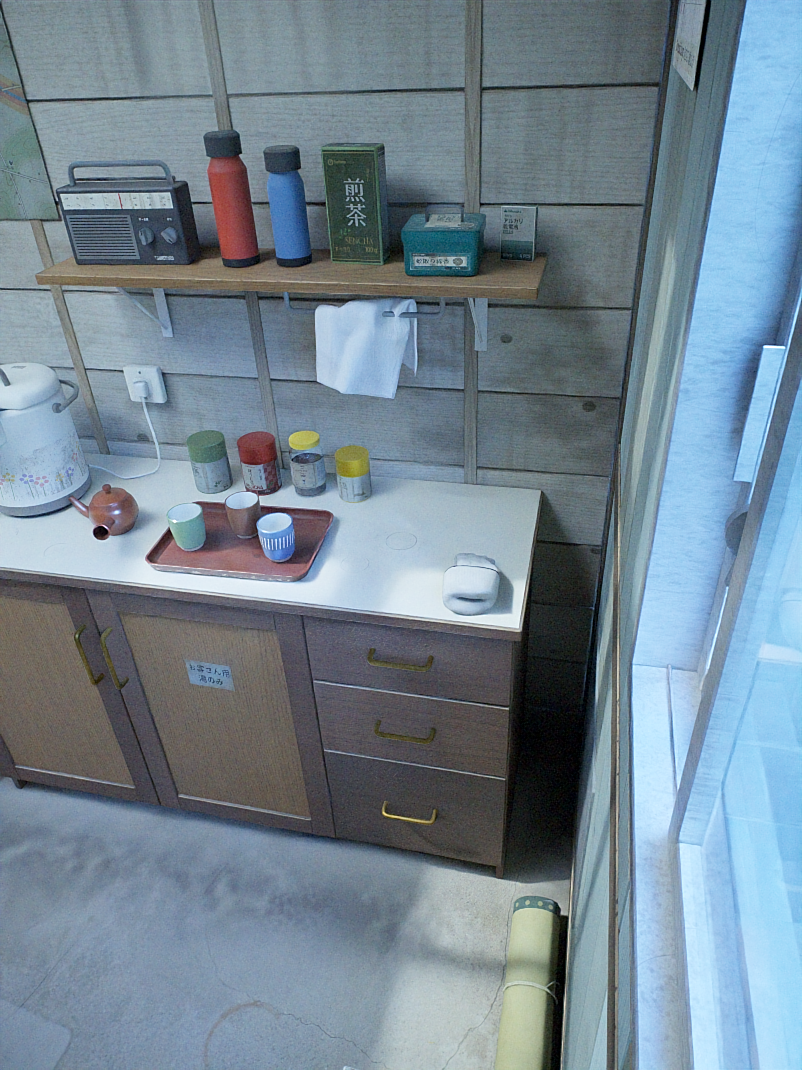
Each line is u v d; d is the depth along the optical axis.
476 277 1.278
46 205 1.553
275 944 1.674
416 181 1.374
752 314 0.609
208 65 1.341
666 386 0.753
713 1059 0.472
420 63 1.270
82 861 1.860
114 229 1.395
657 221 1.080
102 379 1.770
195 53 1.338
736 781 0.482
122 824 1.941
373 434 1.689
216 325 1.626
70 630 1.598
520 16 1.203
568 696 2.001
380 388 1.378
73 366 1.768
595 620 1.725
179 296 1.609
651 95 1.222
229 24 1.301
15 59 1.413
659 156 1.158
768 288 0.595
